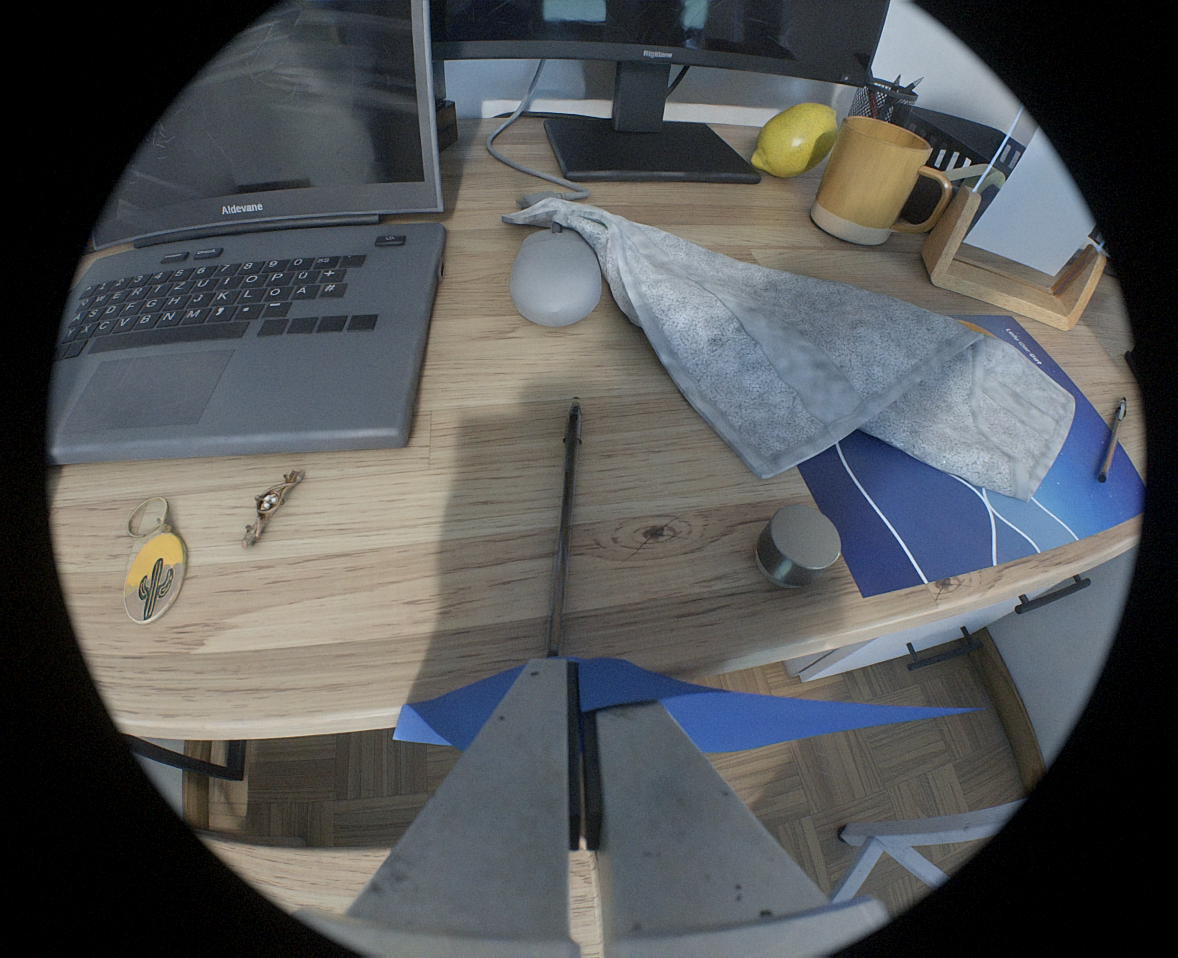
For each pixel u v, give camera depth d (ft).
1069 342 1.234
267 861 1.083
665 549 0.736
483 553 0.711
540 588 0.684
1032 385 1.051
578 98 1.993
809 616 0.683
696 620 0.670
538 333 1.039
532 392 0.926
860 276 1.309
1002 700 2.768
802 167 1.620
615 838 0.181
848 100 2.142
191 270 1.030
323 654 0.602
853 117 1.325
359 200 1.156
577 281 0.986
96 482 0.723
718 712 0.426
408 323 0.945
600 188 1.529
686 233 1.373
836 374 0.894
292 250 1.100
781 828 2.414
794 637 0.663
